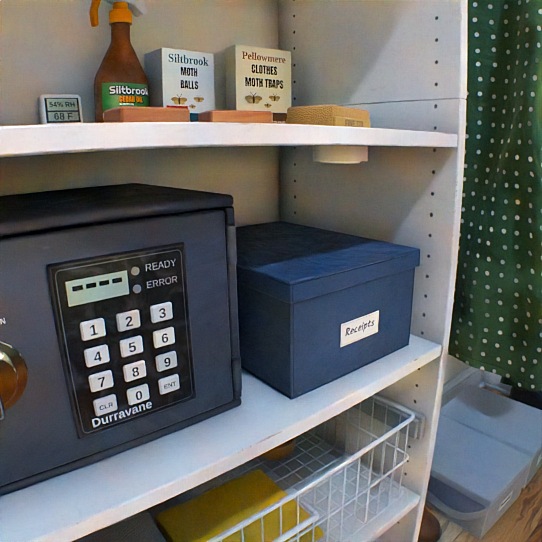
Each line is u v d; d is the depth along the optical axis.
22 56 0.568
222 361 0.486
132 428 0.426
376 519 0.705
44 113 0.556
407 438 0.761
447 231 0.642
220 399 0.494
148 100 0.622
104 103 0.574
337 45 0.738
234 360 0.491
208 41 0.755
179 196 0.457
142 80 0.604
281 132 0.401
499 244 0.677
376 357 0.631
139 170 0.723
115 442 0.416
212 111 0.456
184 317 0.439
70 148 0.287
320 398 0.539
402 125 0.670
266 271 0.533
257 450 0.457
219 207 0.457
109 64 0.570
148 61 0.645
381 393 0.794
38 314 0.350
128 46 0.583
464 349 0.751
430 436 0.721
